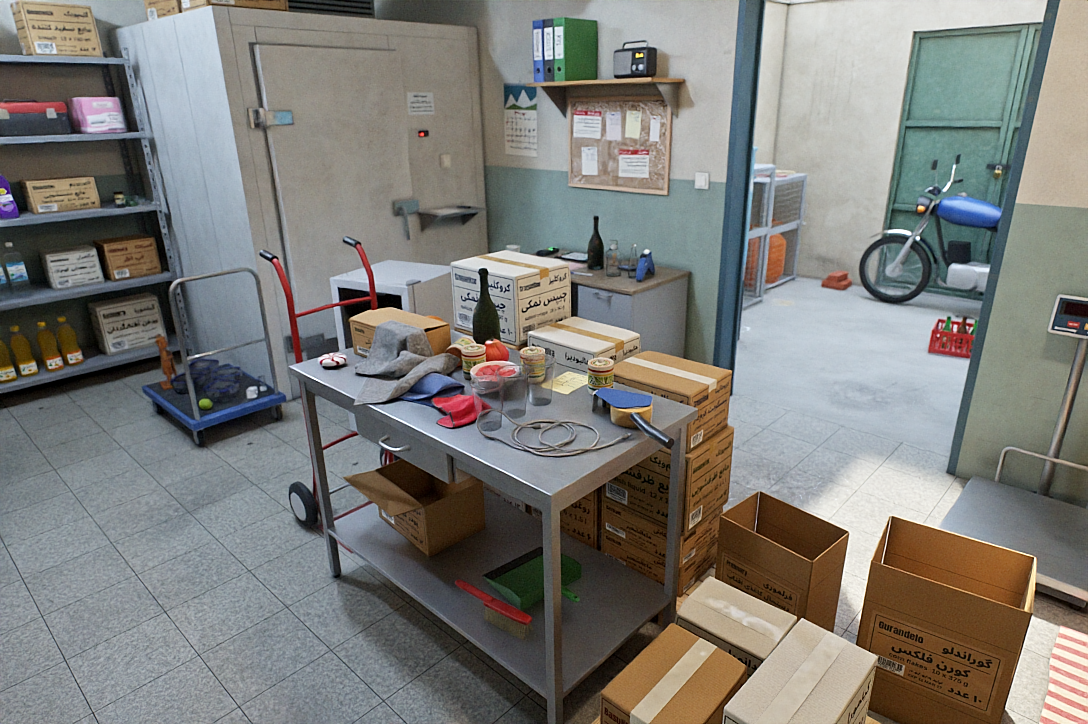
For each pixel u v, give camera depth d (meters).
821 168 6.327
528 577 2.193
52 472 3.328
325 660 2.172
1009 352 2.878
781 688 1.476
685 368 2.213
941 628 1.768
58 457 3.471
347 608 2.395
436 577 2.206
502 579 2.185
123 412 3.974
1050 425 2.848
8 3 3.952
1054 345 2.762
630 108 3.814
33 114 3.889
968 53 5.392
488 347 2.174
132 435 3.692
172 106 3.954
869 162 6.029
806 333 5.116
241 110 3.513
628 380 2.157
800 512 2.201
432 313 3.388
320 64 3.693
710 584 1.952
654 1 3.551
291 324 2.537
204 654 2.204
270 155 3.658
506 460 1.638
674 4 3.480
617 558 2.420
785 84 6.343
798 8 6.085
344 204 3.989
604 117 3.951
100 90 4.369
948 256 5.395
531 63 4.229
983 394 2.990
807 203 6.505
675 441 1.923
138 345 4.582
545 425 1.813
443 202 4.585
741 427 3.668
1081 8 2.431
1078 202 2.585
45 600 2.459
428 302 3.345
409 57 4.147
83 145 4.370
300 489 2.781
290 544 2.750
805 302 5.892
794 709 1.422
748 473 3.216
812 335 5.071
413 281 3.248
